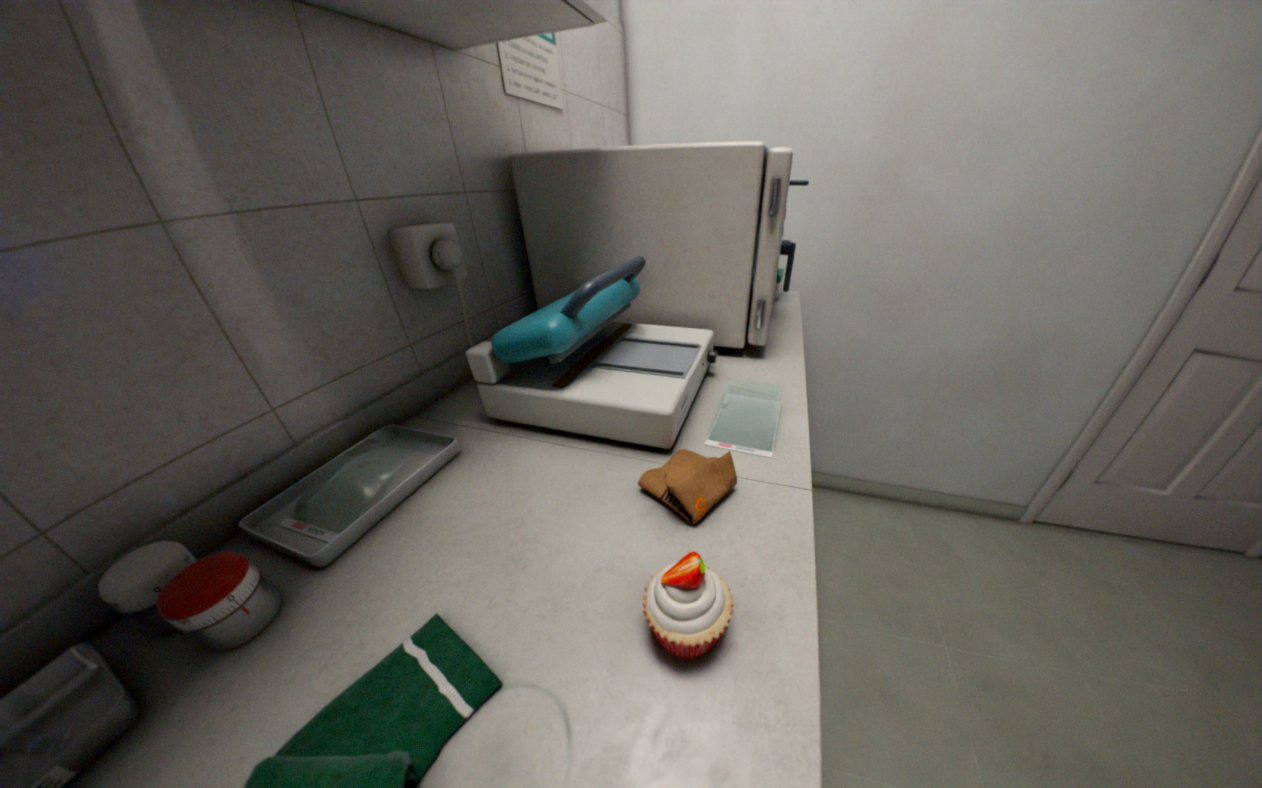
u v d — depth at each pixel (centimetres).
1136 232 91.4
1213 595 113.4
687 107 107.8
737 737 22.9
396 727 22.4
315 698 24.2
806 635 28.4
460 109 56.2
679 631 24.8
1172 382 107.4
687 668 26.5
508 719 23.7
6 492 21.3
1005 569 129.4
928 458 146.2
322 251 41.7
